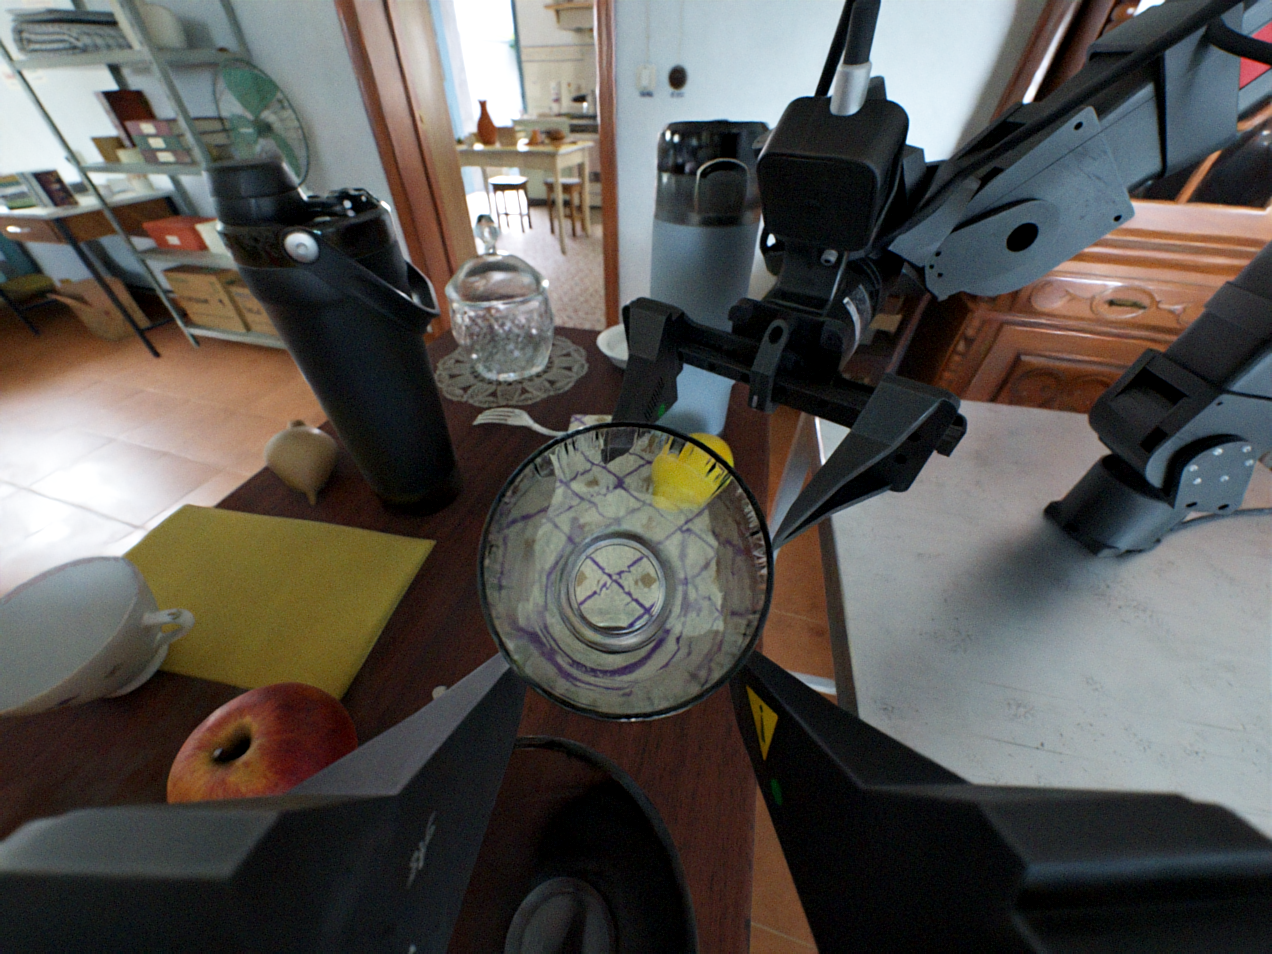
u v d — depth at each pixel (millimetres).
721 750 243
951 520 371
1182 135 181
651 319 219
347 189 250
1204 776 231
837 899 68
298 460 374
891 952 56
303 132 1666
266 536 354
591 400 512
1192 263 1025
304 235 218
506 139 3535
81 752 240
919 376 1588
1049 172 195
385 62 1786
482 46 7165
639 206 1770
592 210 5281
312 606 308
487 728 89
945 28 1232
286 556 340
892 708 259
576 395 520
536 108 5252
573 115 5096
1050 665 278
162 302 3036
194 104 2049
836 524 369
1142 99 178
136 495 1620
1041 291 1152
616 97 1561
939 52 1265
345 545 347
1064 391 1276
